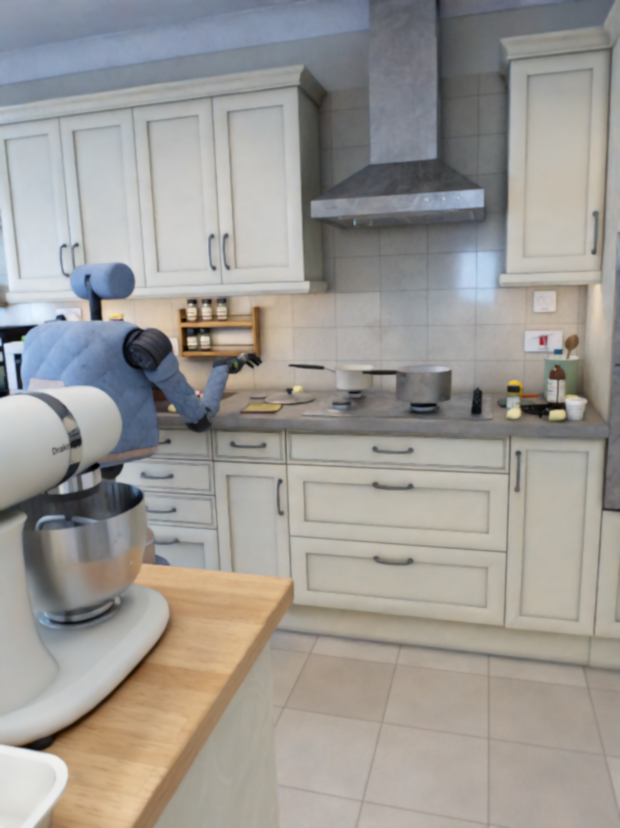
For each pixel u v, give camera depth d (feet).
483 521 7.294
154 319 9.987
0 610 2.157
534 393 8.639
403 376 7.375
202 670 2.572
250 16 8.503
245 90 7.856
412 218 7.857
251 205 8.184
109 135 8.530
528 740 6.270
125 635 2.633
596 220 6.999
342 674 7.475
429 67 7.500
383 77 7.662
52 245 9.095
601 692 6.958
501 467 7.098
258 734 3.271
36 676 2.266
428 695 7.031
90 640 2.603
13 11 8.130
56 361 6.128
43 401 2.450
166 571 3.506
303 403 8.509
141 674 2.557
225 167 8.154
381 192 7.245
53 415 2.422
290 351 9.476
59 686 2.298
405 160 7.780
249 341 9.623
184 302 9.791
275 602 3.121
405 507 7.519
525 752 6.109
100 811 1.874
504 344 8.622
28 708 2.180
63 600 2.549
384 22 7.552
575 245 7.240
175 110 8.187
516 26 7.858
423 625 7.919
